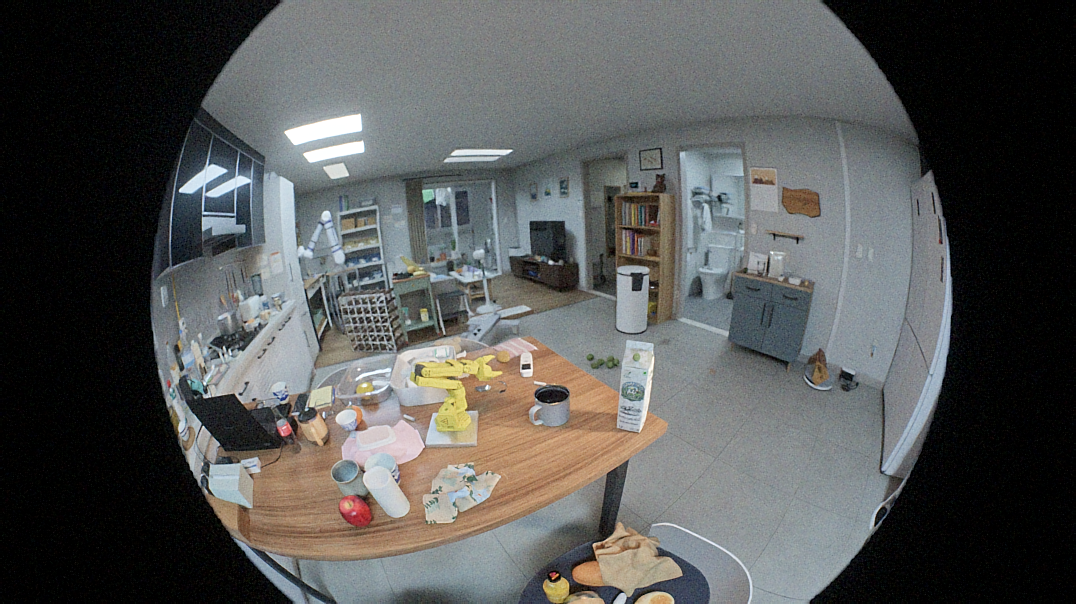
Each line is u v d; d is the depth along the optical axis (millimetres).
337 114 1449
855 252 1382
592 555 530
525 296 4663
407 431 678
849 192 1285
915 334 584
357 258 4469
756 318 2113
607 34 1064
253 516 197
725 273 3986
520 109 2350
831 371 1580
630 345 690
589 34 1077
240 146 886
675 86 1675
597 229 5038
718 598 274
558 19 929
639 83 1720
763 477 1032
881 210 1011
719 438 1437
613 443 686
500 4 761
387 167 3866
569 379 1011
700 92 1691
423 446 649
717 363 2291
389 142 2632
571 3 784
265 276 1794
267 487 335
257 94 565
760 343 2102
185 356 364
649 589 387
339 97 1216
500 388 971
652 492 1166
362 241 4545
